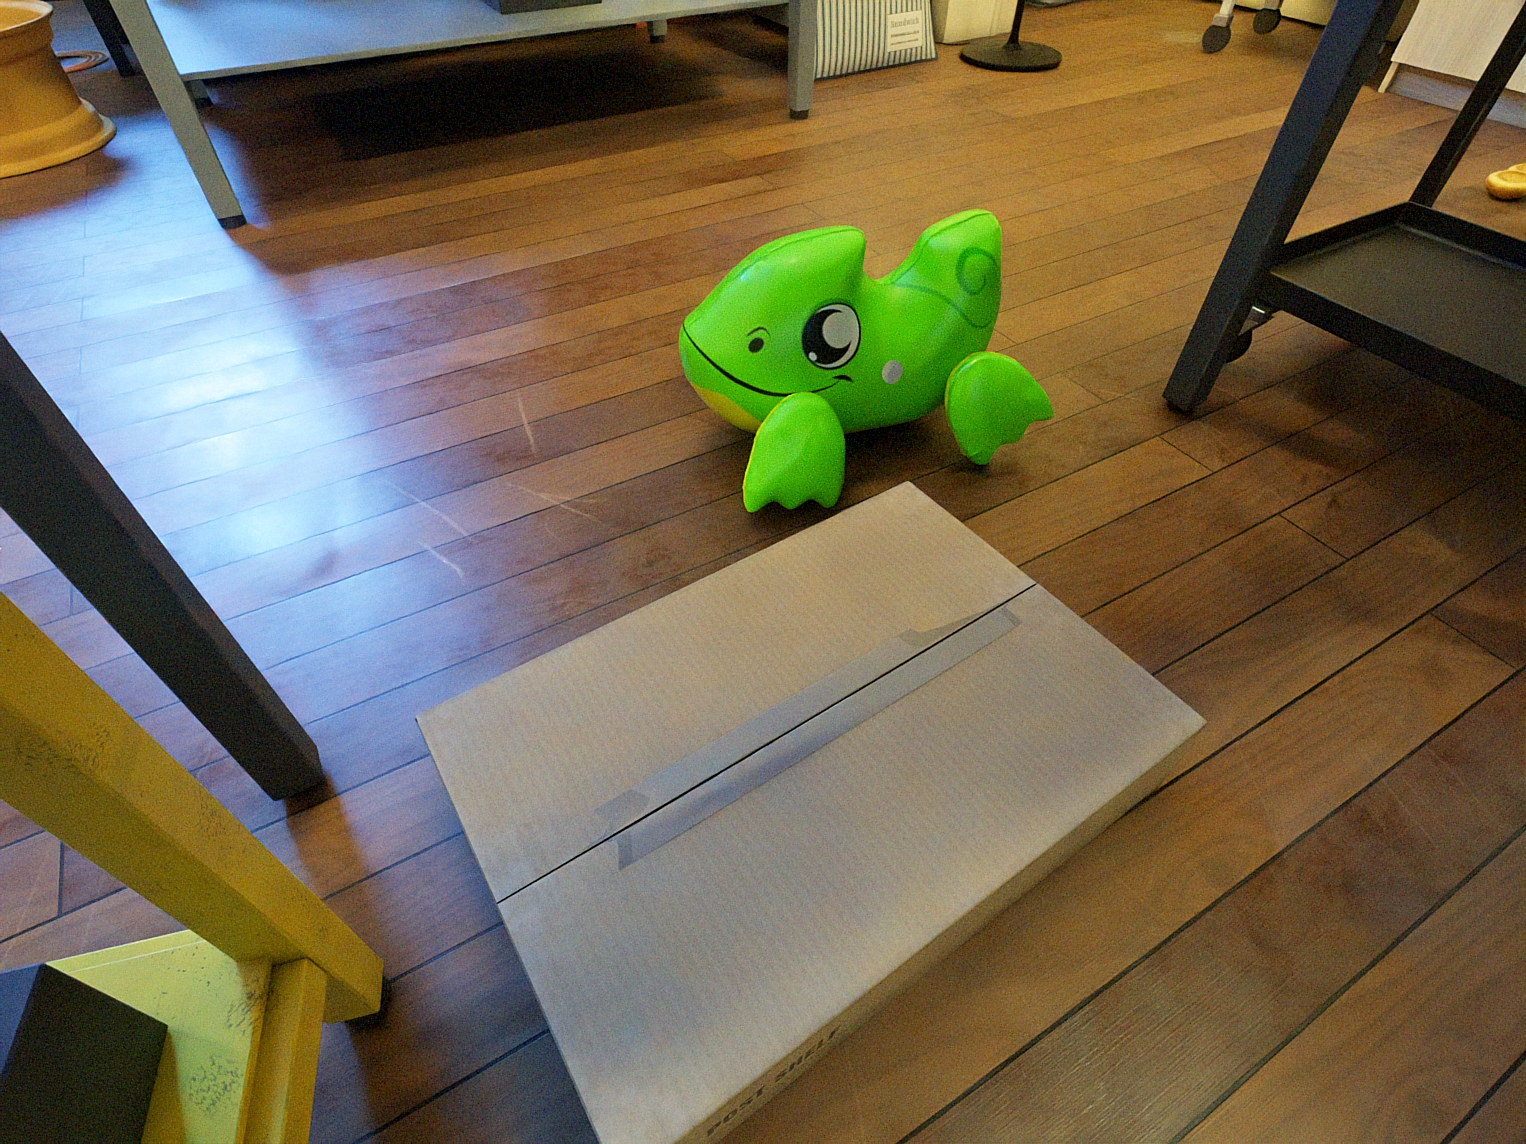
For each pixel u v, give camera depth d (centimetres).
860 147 172.4
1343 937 57.8
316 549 85.9
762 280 81.9
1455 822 64.0
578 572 83.5
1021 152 170.2
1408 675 74.2
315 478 94.3
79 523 43.1
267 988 42.3
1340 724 70.4
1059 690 61.1
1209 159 167.2
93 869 61.4
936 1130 49.8
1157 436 99.9
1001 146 172.7
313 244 138.8
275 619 79.0
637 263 133.6
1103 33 241.1
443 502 91.2
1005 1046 53.0
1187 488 92.9
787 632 65.1
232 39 145.4
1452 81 188.6
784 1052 44.2
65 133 166.5
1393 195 153.7
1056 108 191.0
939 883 50.7
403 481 93.9
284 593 81.4
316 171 162.8
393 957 56.9
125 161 166.8
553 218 146.4
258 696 56.8
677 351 114.1
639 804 54.4
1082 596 81.1
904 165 164.9
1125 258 134.8
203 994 41.6
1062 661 63.0
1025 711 59.8
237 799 65.5
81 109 172.4
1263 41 234.5
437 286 127.9
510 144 173.8
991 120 184.8
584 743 57.8
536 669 62.4
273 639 77.2
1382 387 107.6
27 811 30.1
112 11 227.8
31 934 58.0
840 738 58.2
